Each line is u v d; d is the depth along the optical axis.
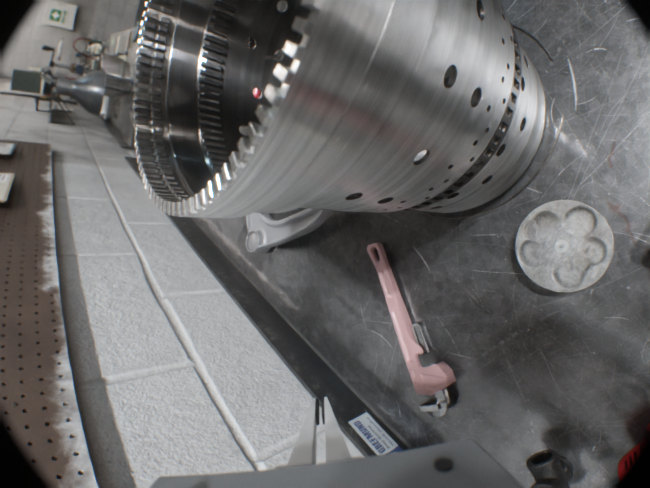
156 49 0.288
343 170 0.179
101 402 0.413
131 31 1.955
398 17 0.131
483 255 0.420
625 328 0.306
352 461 0.109
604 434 0.311
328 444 0.146
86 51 4.044
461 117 0.208
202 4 0.293
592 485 0.311
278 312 0.740
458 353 0.443
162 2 0.275
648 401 0.281
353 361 0.582
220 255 0.916
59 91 0.907
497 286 0.407
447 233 0.456
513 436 0.385
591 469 0.315
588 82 0.328
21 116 1.824
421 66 0.162
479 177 0.307
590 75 0.326
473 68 0.191
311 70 0.116
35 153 1.170
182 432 0.418
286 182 0.160
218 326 0.651
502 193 0.403
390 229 0.525
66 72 4.203
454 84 0.186
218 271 0.830
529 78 0.291
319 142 0.144
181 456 0.387
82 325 0.528
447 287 0.456
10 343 0.400
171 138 0.286
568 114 0.346
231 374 0.546
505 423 0.394
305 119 0.131
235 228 0.890
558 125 0.354
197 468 0.379
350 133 0.157
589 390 0.328
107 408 0.409
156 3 0.273
